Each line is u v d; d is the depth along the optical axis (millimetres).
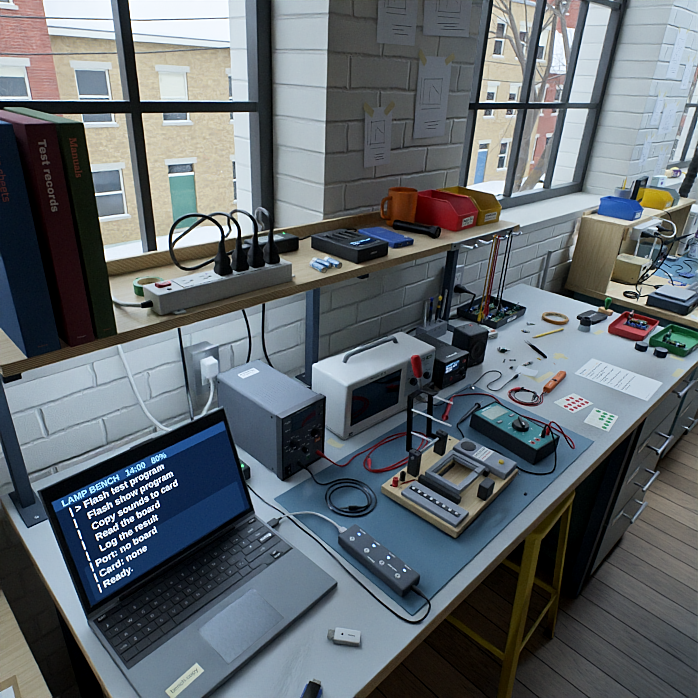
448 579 936
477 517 1072
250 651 792
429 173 1675
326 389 1265
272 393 1149
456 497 1062
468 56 1607
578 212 2539
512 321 1959
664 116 2863
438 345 1561
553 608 1798
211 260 1129
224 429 990
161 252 1106
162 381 1264
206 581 894
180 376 1295
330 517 1053
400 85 1457
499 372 1609
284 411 1089
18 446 985
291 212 1519
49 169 682
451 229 1483
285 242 1223
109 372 1162
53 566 924
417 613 877
